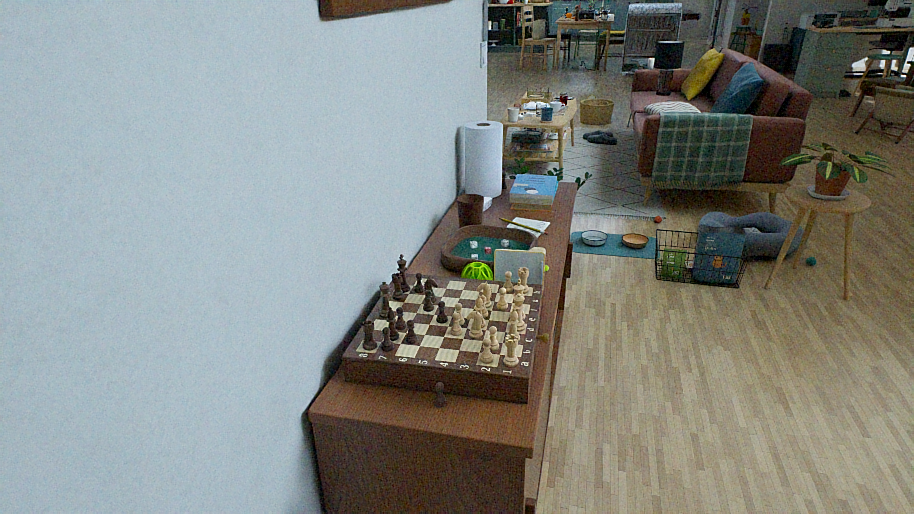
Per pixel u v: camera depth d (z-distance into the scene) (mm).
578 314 2554
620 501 1640
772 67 8582
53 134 489
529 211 1780
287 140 852
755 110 3434
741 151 3365
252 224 783
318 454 1018
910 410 1963
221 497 772
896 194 3832
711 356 2254
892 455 1784
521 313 1065
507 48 11865
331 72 970
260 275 813
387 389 1013
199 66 654
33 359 490
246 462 823
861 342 2323
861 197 2529
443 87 1663
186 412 686
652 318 2512
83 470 550
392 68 1248
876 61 8502
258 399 838
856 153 4706
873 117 5230
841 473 1722
